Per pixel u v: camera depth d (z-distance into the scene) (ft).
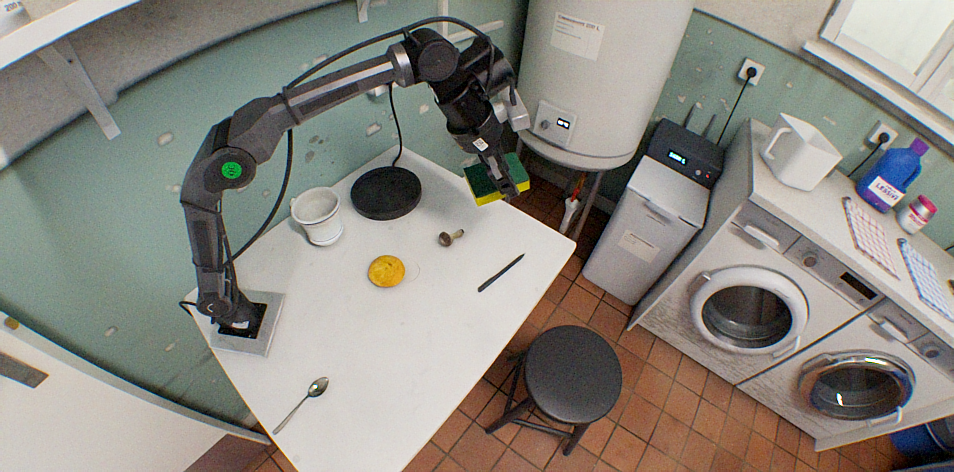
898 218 2.200
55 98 0.891
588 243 5.627
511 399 3.450
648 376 4.095
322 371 1.787
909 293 1.567
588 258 5.416
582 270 5.207
